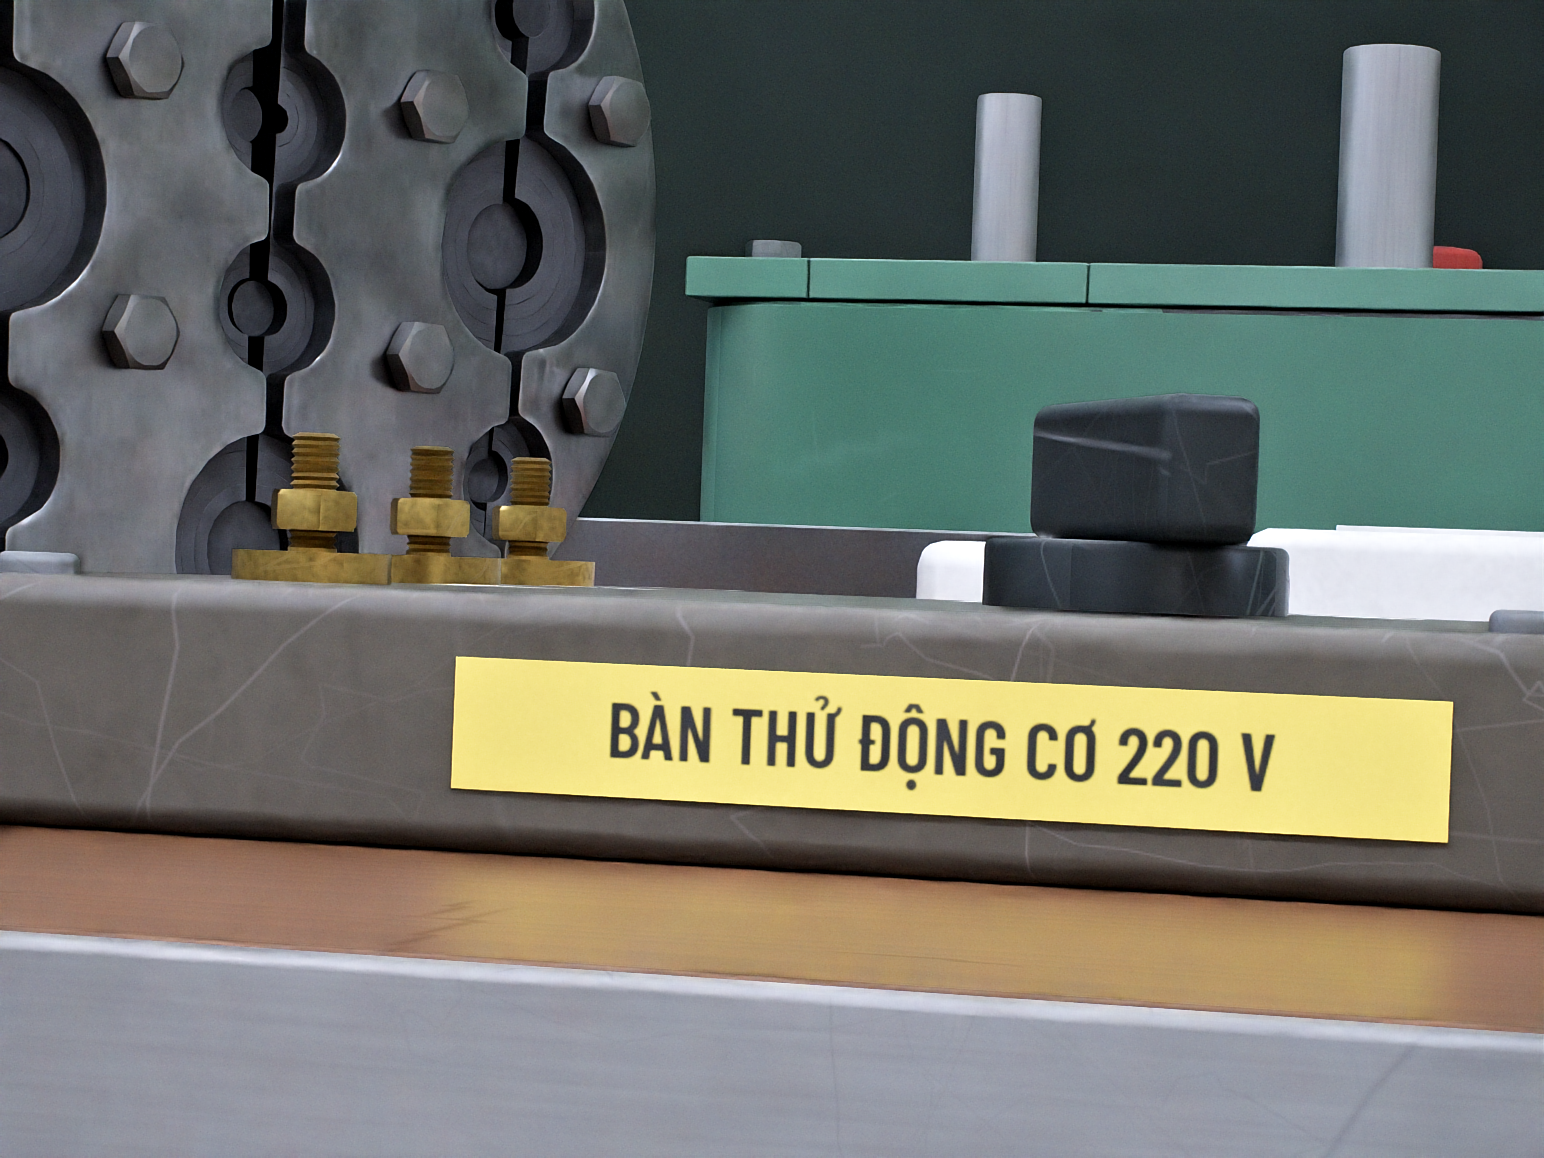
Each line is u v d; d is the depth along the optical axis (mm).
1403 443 715
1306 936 300
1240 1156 241
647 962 262
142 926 273
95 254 520
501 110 577
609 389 591
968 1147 246
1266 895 332
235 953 260
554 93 585
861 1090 248
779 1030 249
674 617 345
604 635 347
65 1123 262
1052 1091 244
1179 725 333
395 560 413
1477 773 326
